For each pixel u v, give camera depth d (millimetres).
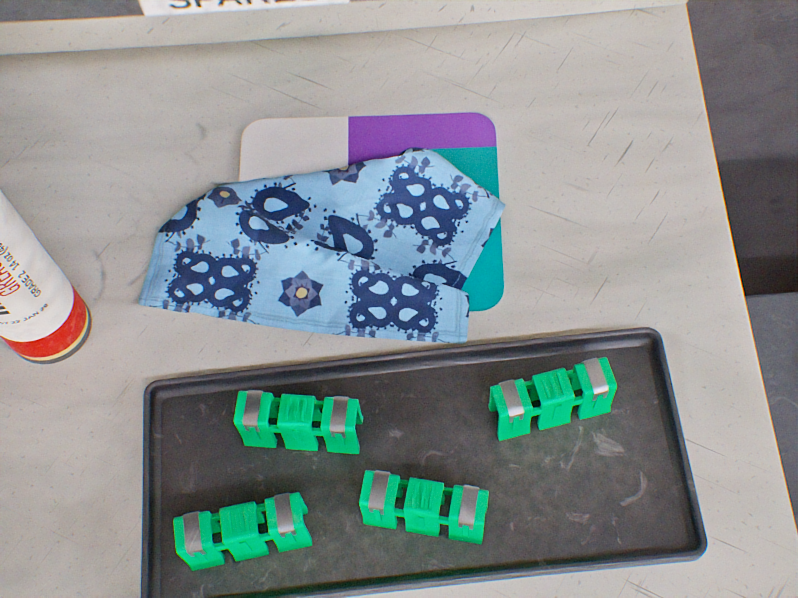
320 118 839
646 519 706
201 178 826
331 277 765
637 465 720
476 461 725
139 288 790
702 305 768
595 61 855
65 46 869
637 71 849
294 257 768
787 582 692
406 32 873
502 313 772
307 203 798
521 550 700
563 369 704
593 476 718
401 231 793
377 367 752
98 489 732
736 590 690
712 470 721
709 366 750
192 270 787
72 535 720
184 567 705
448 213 794
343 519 713
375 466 726
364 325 767
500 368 751
